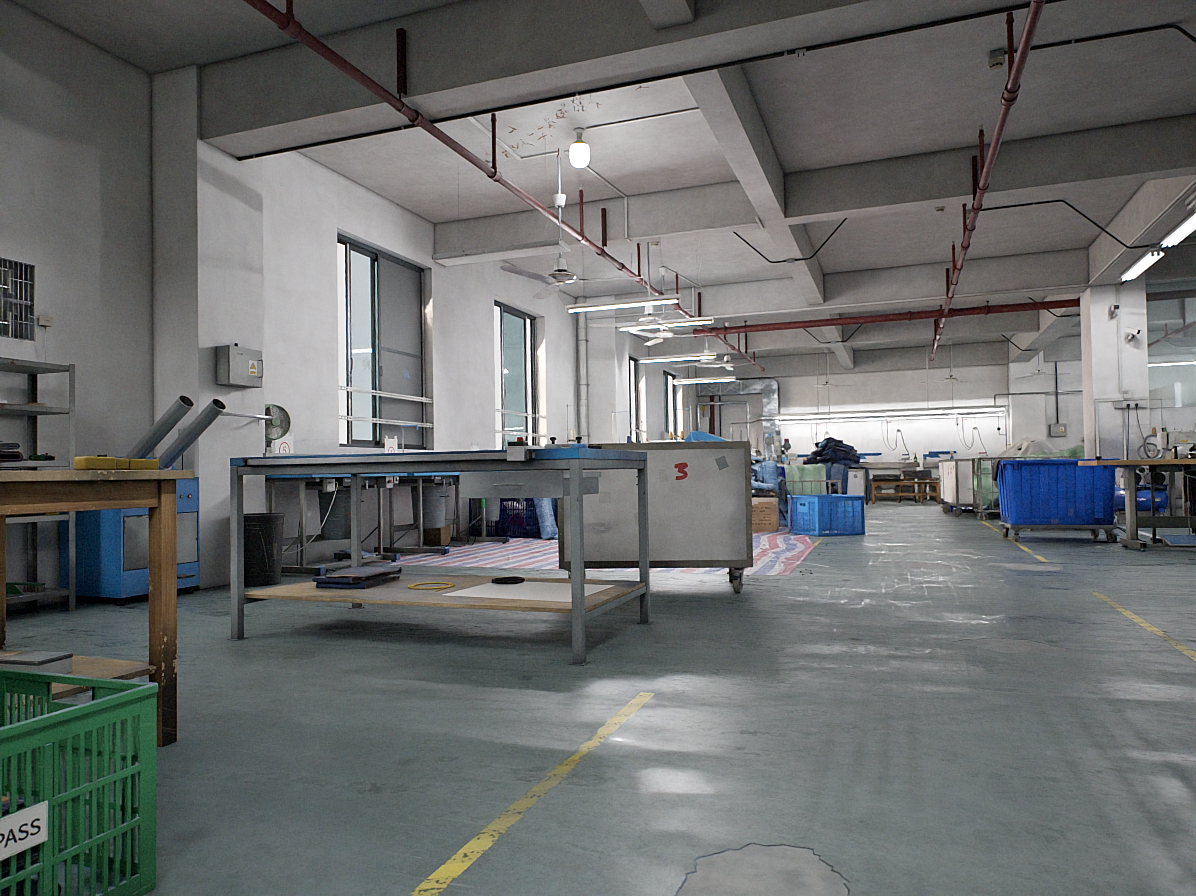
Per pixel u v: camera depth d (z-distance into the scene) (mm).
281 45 5227
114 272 5283
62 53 4995
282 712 2510
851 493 14843
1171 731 2203
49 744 1269
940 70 5700
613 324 9371
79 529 4806
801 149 7051
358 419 7639
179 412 4723
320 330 7148
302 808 1780
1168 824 1637
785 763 2002
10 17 4709
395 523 8137
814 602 4415
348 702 2608
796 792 1821
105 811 1358
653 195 8067
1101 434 10309
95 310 5151
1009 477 7806
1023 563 6042
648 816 1707
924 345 18463
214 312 5534
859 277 11373
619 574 5766
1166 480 10185
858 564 6138
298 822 1708
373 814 1741
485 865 1505
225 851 1582
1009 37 4776
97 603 4826
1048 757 2018
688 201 7939
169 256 5502
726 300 12031
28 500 1894
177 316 5468
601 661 3113
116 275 5295
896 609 4157
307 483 6464
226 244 5649
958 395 18492
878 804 1750
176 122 5498
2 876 1313
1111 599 4369
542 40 4580
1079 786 1834
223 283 5614
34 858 1338
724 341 13726
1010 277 10705
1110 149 6690
